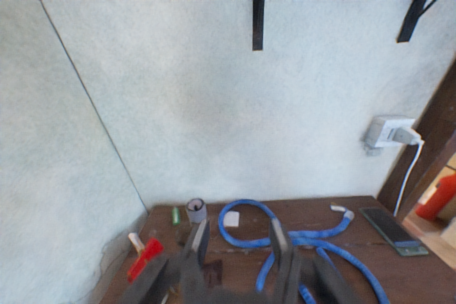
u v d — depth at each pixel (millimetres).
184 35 344
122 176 504
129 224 524
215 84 396
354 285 362
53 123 322
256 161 518
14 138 264
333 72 389
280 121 450
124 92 401
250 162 520
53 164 318
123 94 404
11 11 269
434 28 348
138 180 549
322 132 471
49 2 313
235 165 525
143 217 602
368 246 437
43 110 306
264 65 377
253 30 335
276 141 482
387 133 428
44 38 315
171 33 342
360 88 410
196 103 419
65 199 336
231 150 495
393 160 529
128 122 442
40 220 292
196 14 327
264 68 380
